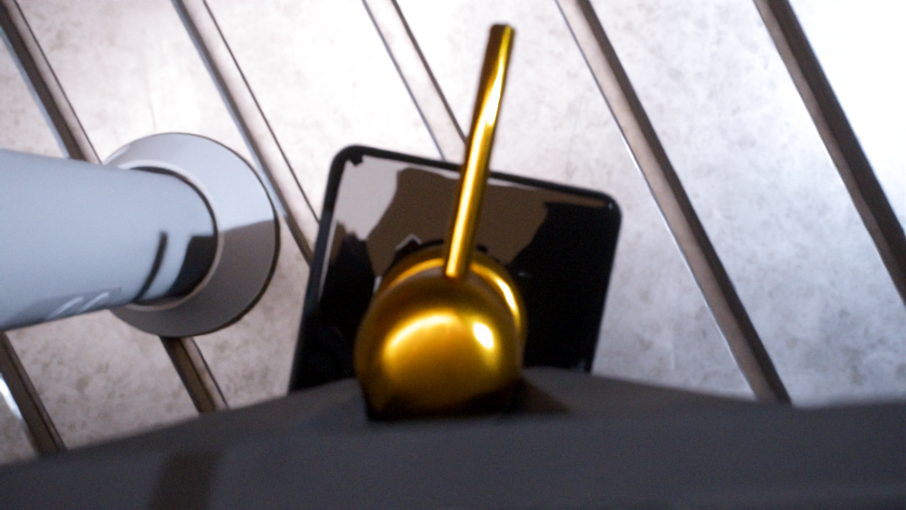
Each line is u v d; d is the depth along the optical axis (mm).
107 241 179
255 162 273
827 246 267
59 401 278
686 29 266
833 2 264
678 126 267
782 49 277
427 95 282
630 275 270
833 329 268
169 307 250
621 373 271
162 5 272
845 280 268
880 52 264
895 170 266
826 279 268
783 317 269
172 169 248
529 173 270
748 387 270
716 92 266
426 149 271
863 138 265
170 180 241
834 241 267
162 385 277
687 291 269
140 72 273
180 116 273
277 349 275
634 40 267
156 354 277
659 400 71
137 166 249
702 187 268
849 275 267
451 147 282
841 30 264
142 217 200
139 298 218
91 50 273
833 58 265
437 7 268
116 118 274
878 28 264
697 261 281
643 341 271
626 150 268
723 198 268
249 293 267
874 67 264
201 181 248
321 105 271
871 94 265
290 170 274
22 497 53
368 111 271
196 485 53
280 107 272
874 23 264
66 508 52
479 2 268
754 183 267
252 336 275
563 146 269
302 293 274
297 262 274
